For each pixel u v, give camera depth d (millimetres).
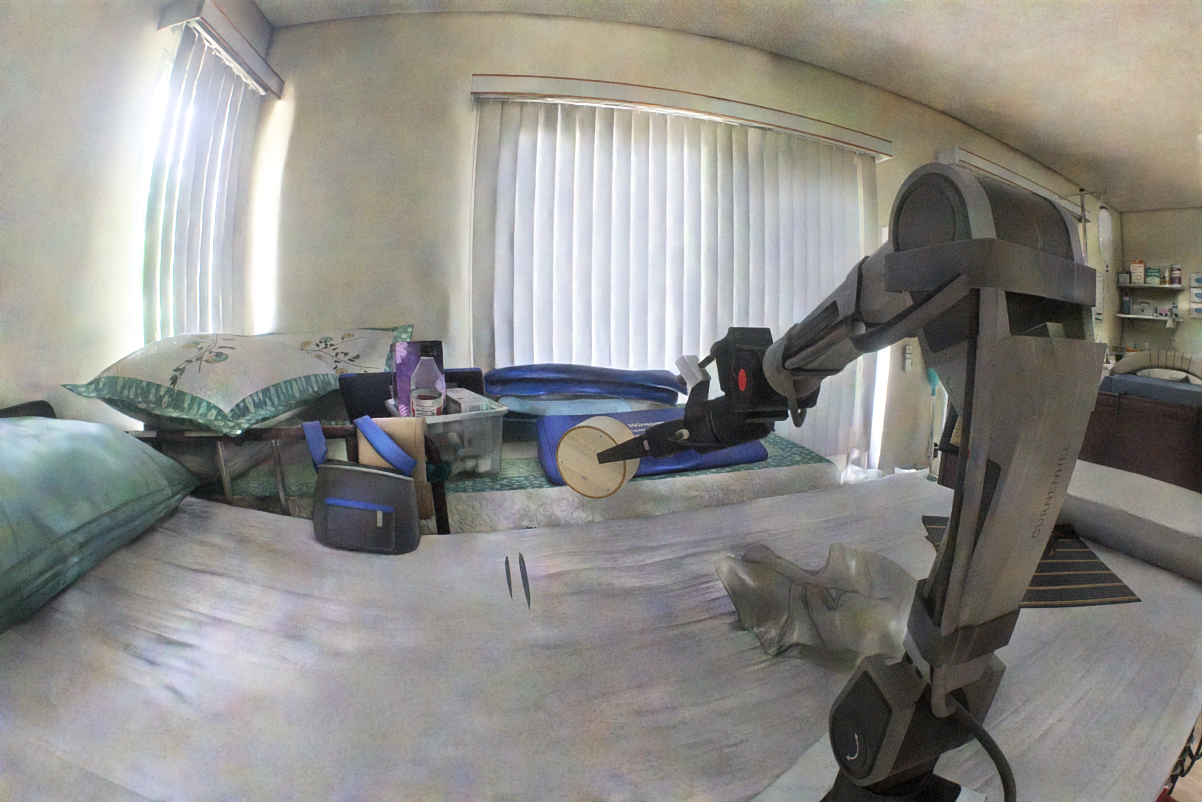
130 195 763
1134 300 3299
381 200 1632
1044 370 145
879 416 2371
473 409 1008
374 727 336
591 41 1768
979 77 1855
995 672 197
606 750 352
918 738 200
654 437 521
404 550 685
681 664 479
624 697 424
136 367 633
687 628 550
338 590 539
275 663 363
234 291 1340
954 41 1601
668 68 1883
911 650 207
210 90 950
